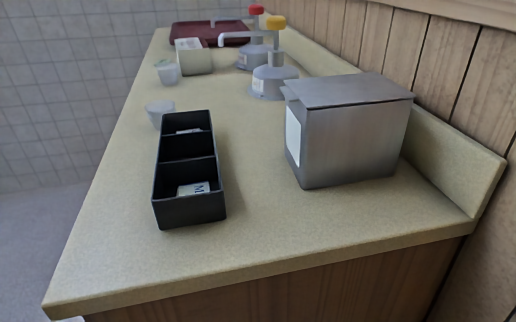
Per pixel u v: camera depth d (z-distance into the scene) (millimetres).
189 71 891
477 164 371
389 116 408
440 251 432
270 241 365
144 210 414
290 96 400
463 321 455
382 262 413
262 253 351
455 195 412
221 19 892
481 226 400
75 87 1647
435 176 445
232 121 639
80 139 1803
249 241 366
